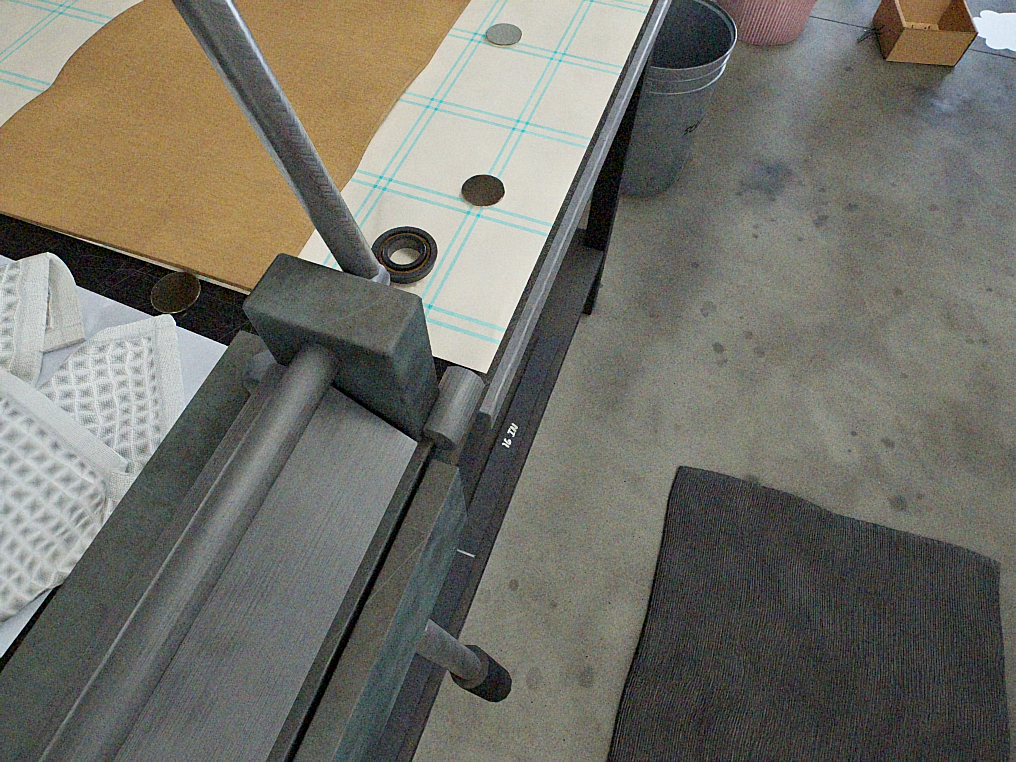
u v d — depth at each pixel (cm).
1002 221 153.8
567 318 112.5
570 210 48.3
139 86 37.4
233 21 13.5
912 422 126.8
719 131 169.6
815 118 172.4
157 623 14.8
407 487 23.0
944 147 166.8
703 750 98.0
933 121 171.9
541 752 98.3
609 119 53.5
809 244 150.0
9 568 23.3
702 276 145.1
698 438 124.9
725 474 121.2
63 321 29.6
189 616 15.4
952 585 110.5
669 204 156.3
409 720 80.8
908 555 112.9
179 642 15.4
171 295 30.6
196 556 15.6
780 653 104.8
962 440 124.8
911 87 179.1
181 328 29.9
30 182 33.8
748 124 171.1
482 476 97.2
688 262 147.1
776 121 171.7
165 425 27.0
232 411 24.5
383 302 18.5
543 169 35.2
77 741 13.6
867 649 105.3
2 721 19.2
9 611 22.6
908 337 136.9
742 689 101.8
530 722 100.3
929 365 133.4
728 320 139.0
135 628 14.7
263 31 40.2
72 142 35.2
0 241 32.6
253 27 40.5
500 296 30.8
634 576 111.6
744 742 98.4
